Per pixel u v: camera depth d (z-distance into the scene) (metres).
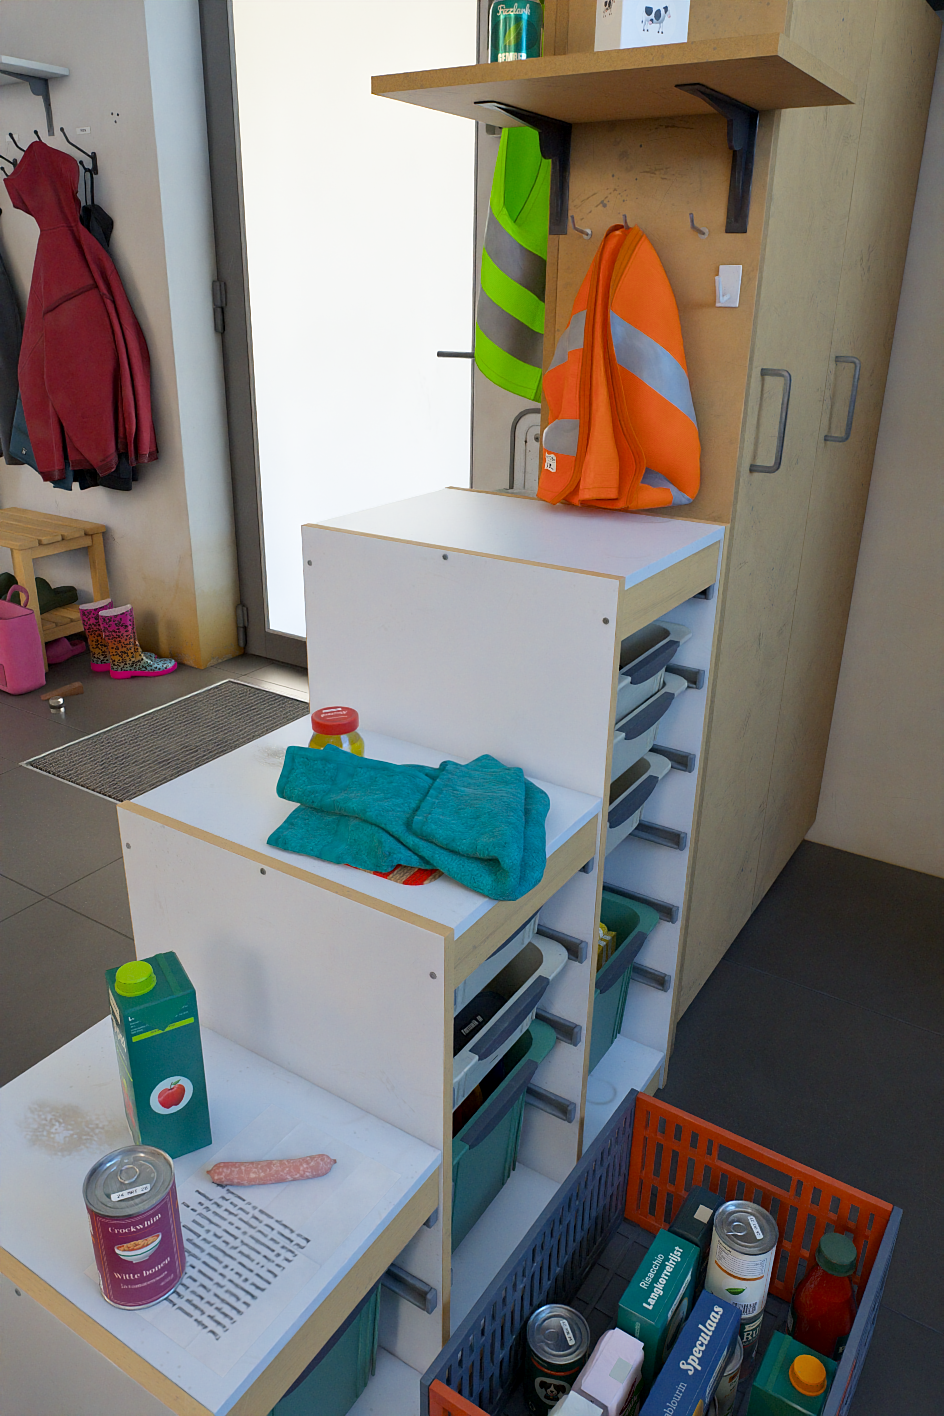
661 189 1.306
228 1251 0.899
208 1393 0.782
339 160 2.797
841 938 2.081
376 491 3.086
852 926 2.121
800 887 2.257
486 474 2.618
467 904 0.962
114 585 3.580
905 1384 1.226
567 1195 1.204
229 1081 1.092
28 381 3.130
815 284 1.489
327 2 2.668
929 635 2.153
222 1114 1.048
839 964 2.000
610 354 1.292
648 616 1.174
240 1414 0.805
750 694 1.675
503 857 0.962
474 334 2.722
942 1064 1.743
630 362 1.318
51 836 2.409
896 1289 1.345
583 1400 1.033
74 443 3.087
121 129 2.915
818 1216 1.242
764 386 1.392
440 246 2.713
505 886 0.956
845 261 1.597
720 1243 1.157
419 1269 1.095
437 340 2.808
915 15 1.636
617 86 1.090
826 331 1.591
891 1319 1.305
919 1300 1.331
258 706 3.174
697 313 1.331
